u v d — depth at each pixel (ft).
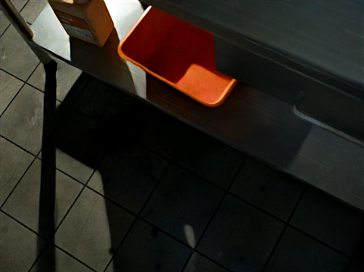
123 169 5.031
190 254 4.649
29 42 4.985
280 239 4.605
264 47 2.361
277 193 4.765
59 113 5.347
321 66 2.246
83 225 4.867
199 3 2.443
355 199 4.015
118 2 4.989
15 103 5.454
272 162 4.206
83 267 4.718
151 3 2.590
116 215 4.866
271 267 4.524
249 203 4.760
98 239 4.799
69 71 5.525
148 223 4.801
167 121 5.169
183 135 5.092
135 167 5.025
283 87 2.623
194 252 4.651
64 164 5.125
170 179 4.937
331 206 4.662
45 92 5.462
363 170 4.094
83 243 4.802
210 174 4.909
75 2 4.286
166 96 4.546
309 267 4.487
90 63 4.766
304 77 2.409
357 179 4.072
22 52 5.688
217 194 4.828
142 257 4.689
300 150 4.216
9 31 5.816
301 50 2.286
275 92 2.727
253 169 4.878
